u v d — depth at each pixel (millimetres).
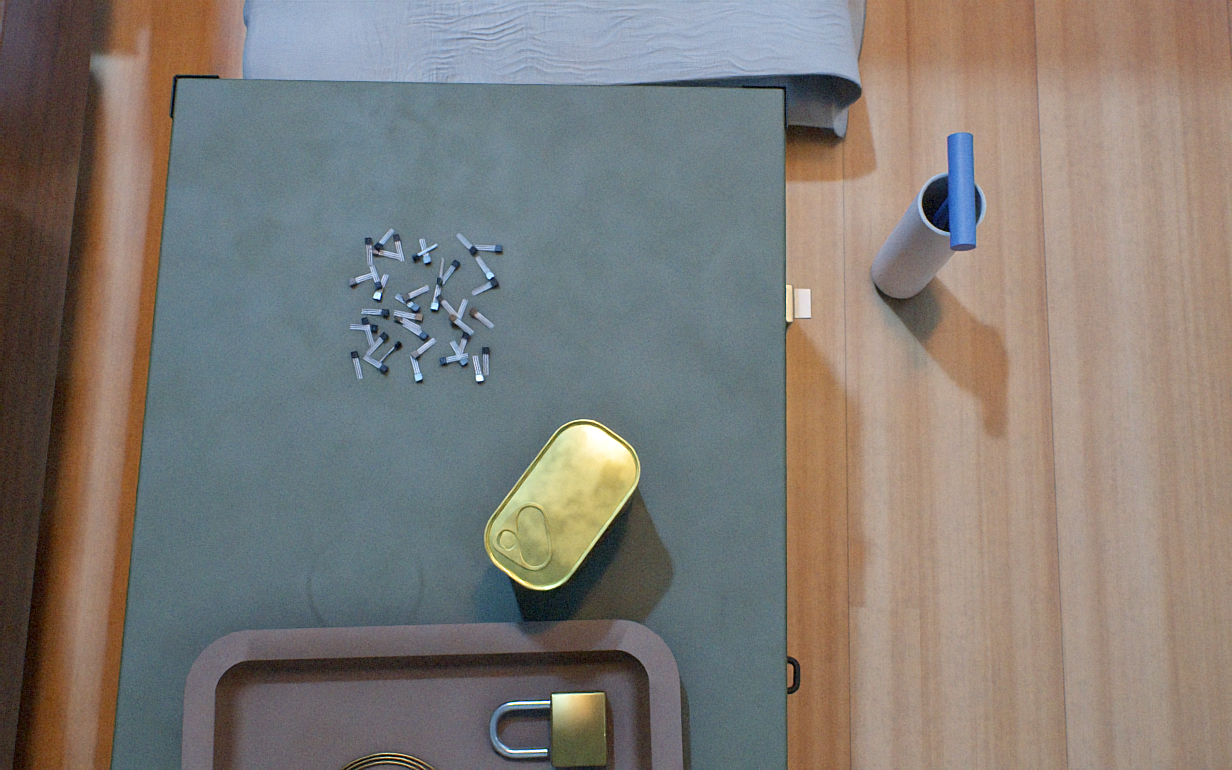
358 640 762
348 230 837
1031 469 1150
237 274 832
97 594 1136
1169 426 1156
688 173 843
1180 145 1208
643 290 828
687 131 849
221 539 799
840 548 1138
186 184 845
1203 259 1186
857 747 1104
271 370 820
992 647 1120
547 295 828
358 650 760
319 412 814
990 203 1199
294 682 779
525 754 762
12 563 905
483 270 831
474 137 849
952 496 1146
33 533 936
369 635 762
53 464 1159
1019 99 1219
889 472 1151
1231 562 1132
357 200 841
